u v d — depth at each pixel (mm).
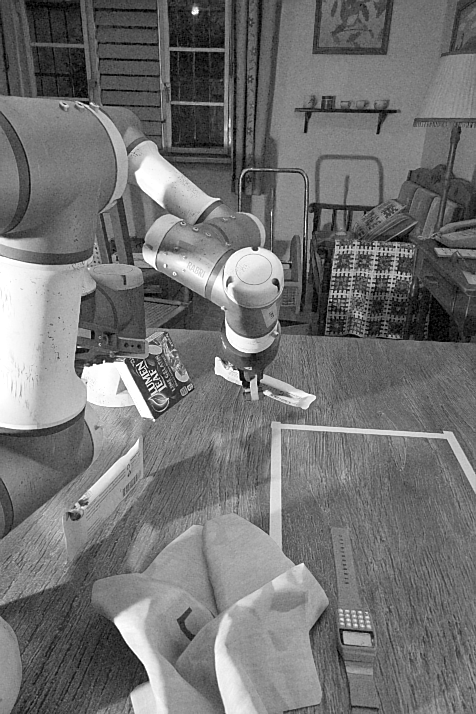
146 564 553
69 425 425
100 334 567
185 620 438
